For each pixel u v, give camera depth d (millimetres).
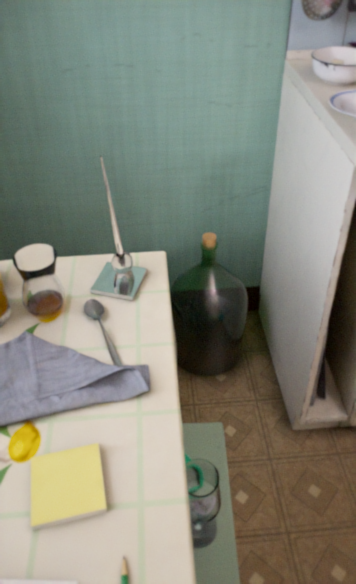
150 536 493
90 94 1359
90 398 609
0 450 568
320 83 1189
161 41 1293
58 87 1341
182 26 1276
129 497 524
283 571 1184
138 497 524
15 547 487
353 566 1191
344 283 1375
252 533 1253
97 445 562
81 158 1465
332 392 1456
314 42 1314
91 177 1504
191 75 1350
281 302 1517
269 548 1225
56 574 468
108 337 691
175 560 476
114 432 584
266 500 1317
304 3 1257
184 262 1719
